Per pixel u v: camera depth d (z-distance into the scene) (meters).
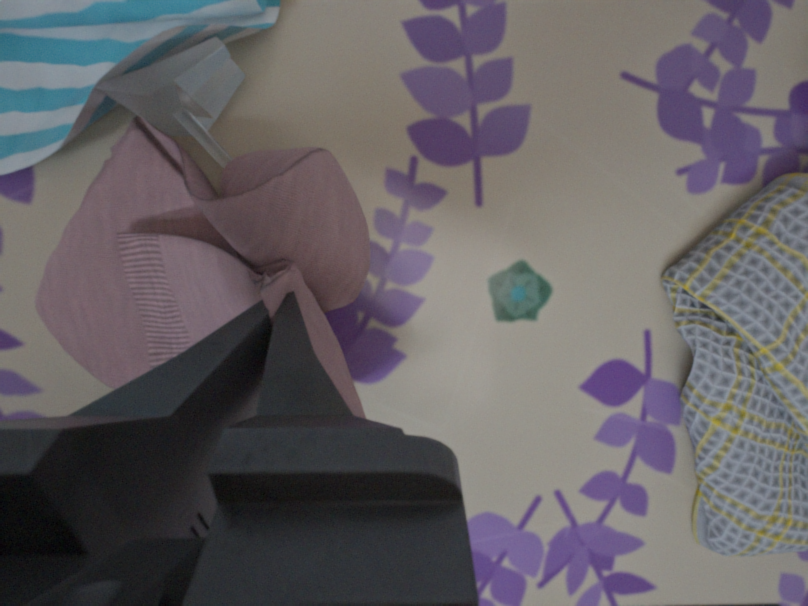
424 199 0.185
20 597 0.052
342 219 0.137
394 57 0.181
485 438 0.195
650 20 0.190
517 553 0.200
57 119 0.160
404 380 0.190
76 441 0.054
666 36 0.191
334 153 0.181
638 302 0.197
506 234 0.190
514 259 0.191
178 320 0.171
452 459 0.053
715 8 0.192
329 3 0.177
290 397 0.078
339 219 0.136
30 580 0.054
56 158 0.171
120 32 0.168
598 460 0.200
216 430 0.089
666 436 0.203
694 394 0.184
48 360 0.175
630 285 0.197
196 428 0.082
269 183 0.120
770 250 0.174
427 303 0.188
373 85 0.181
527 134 0.188
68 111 0.160
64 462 0.052
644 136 0.193
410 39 0.181
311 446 0.051
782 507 0.183
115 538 0.062
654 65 0.191
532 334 0.194
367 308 0.186
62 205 0.172
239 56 0.175
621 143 0.192
